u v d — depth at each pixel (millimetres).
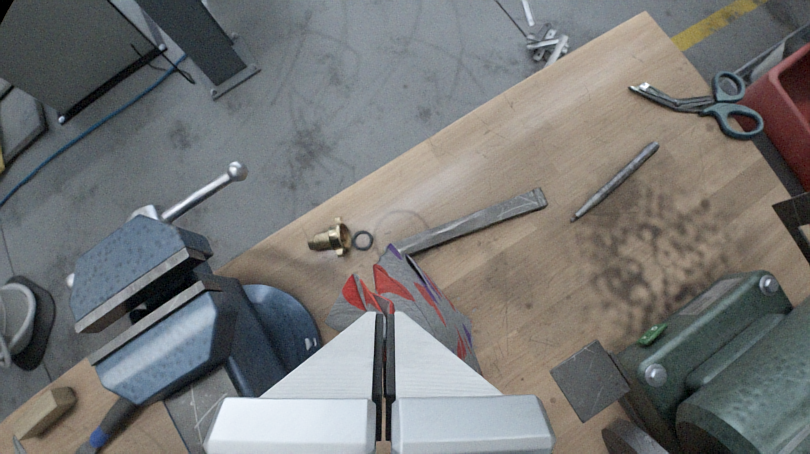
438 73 1498
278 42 1550
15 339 1257
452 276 475
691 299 459
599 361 303
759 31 1484
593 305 463
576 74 510
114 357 312
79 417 464
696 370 369
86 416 464
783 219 376
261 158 1472
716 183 480
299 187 1447
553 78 510
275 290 466
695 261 466
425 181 495
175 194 1464
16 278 1425
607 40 517
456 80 1490
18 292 1360
